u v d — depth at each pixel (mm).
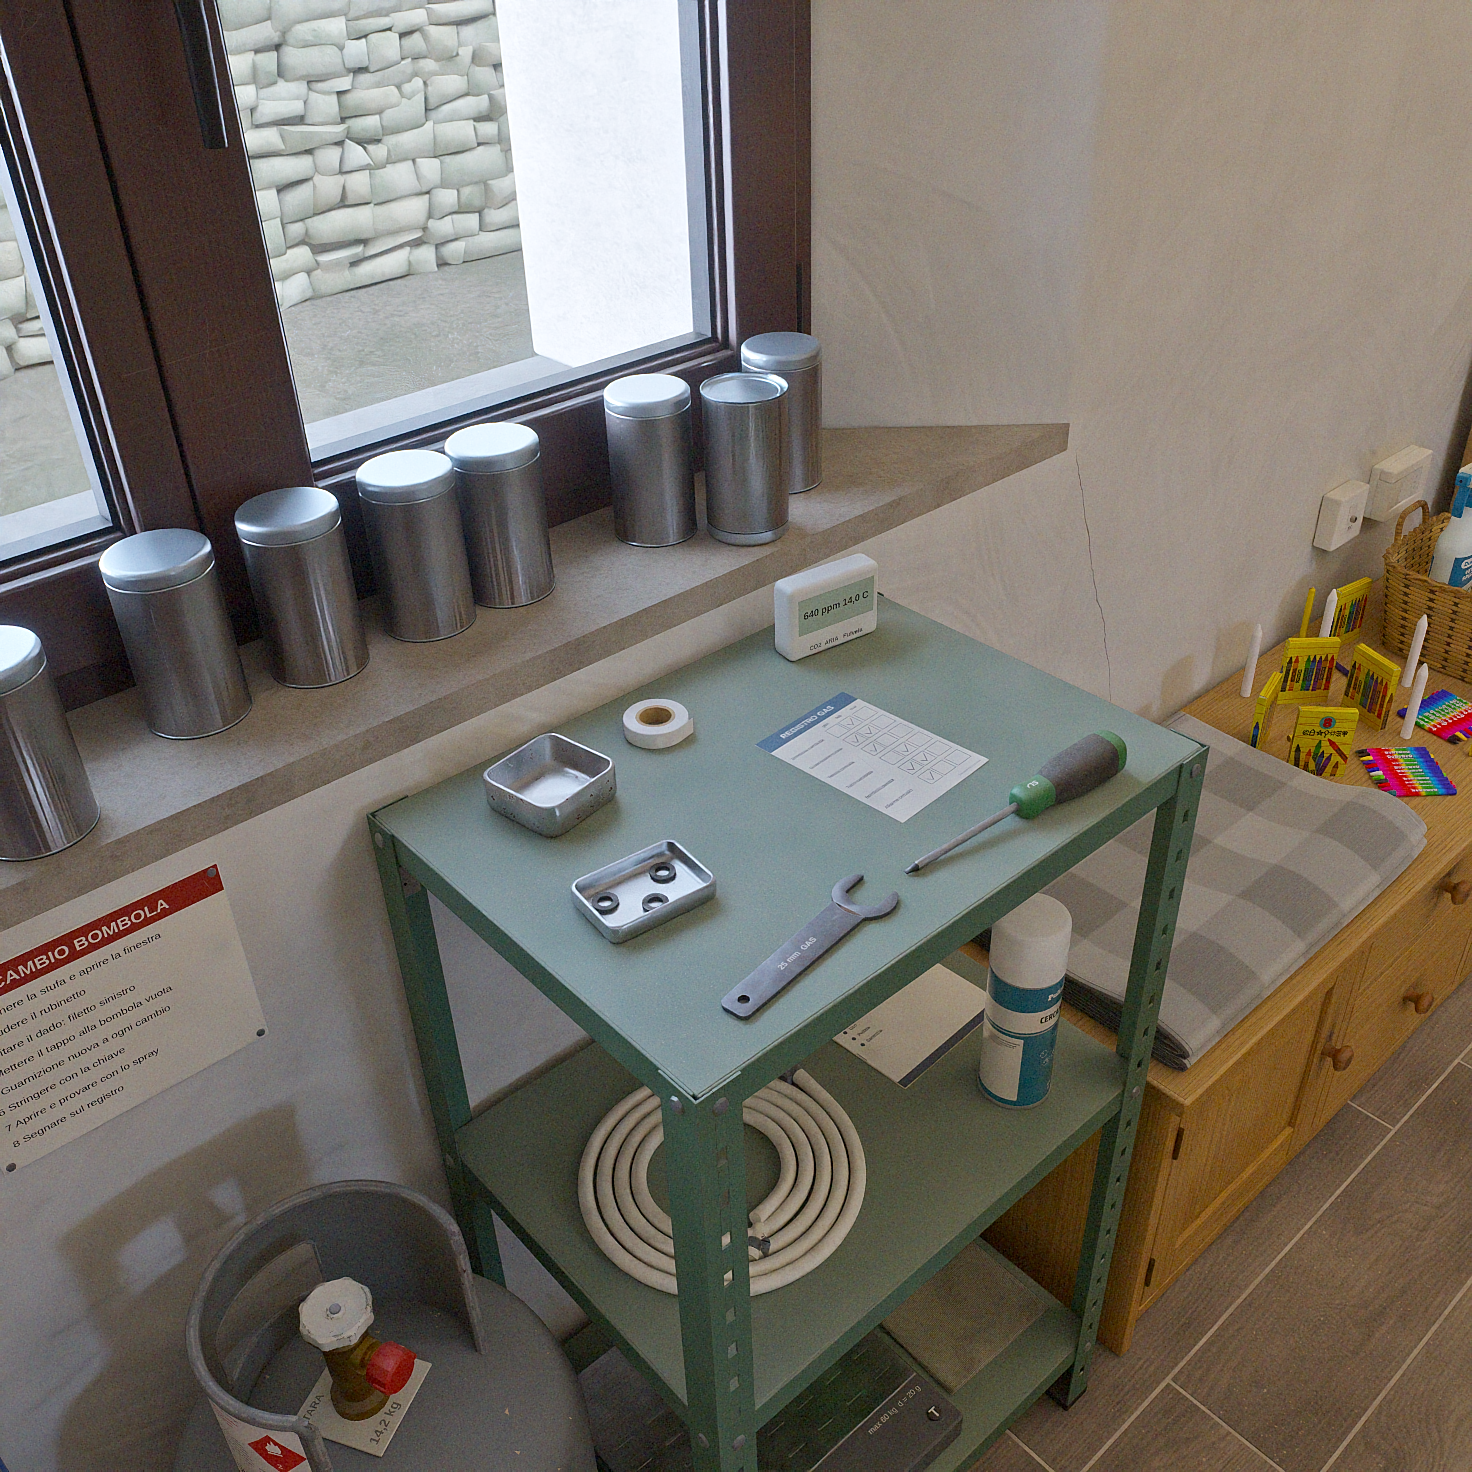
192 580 969
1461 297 2014
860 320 1424
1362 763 1782
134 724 1043
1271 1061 1535
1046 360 1439
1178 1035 1359
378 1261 1071
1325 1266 1693
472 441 1127
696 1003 869
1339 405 1887
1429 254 1892
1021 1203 1632
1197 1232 1607
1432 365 2041
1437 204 1851
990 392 1461
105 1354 1100
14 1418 1064
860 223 1371
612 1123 1237
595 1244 1146
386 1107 1202
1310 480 1920
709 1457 1028
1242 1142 1587
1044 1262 1644
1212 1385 1571
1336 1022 1644
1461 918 1855
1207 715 1890
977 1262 1565
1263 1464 1495
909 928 921
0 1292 1010
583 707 1168
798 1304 1095
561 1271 1130
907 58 1287
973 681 1171
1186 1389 1568
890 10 1265
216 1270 965
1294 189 1585
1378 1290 1663
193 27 864
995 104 1306
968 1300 1529
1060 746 1089
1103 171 1340
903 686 1168
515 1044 1282
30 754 877
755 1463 1055
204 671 1002
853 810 1029
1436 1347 1599
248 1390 1029
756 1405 1027
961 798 1037
